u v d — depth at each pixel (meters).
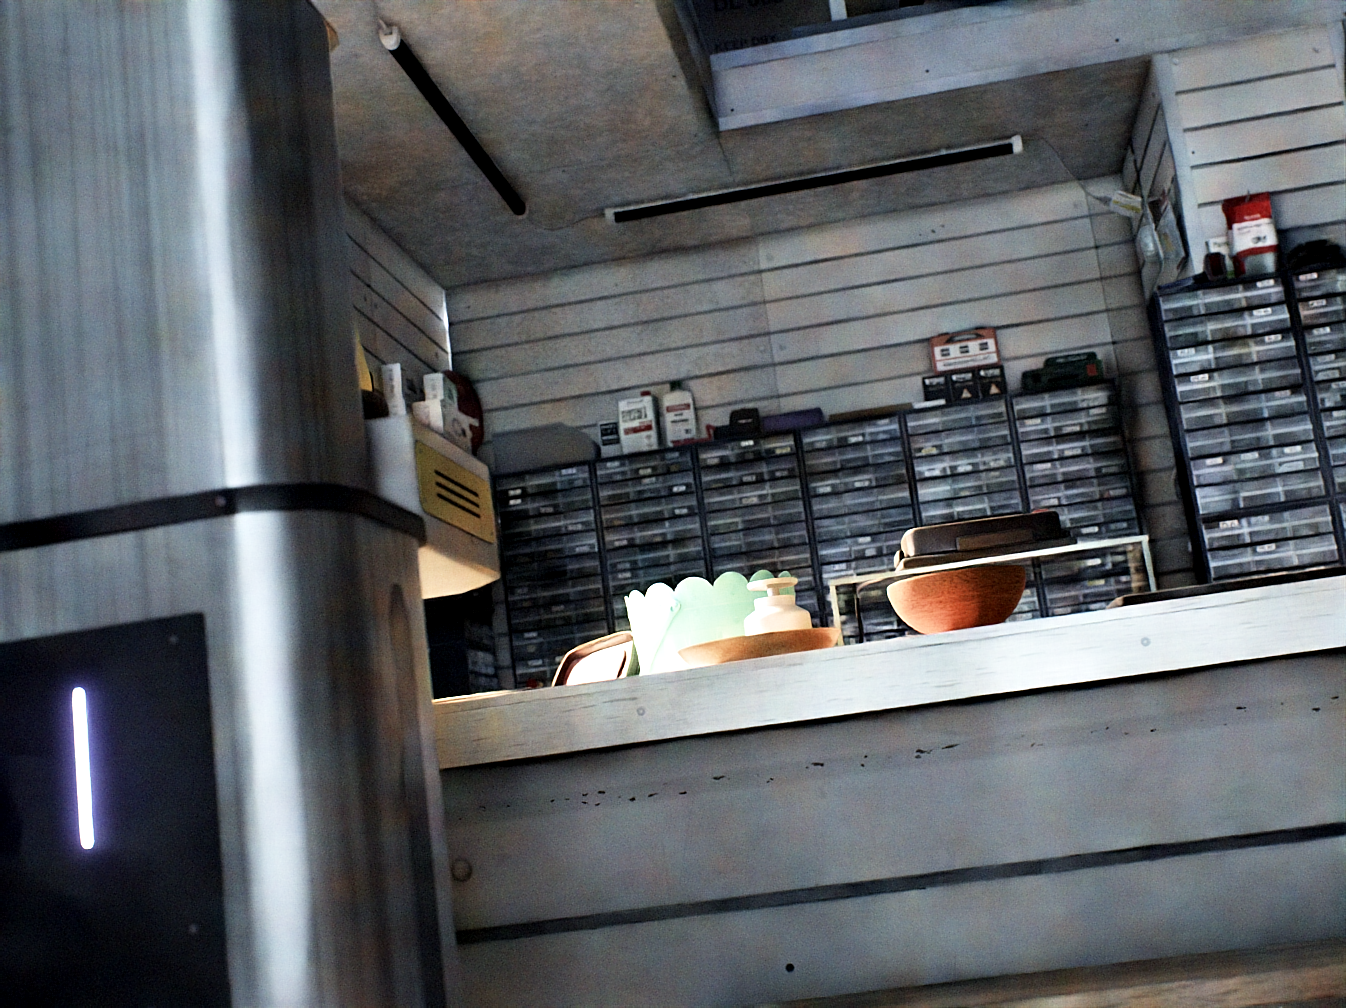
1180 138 4.331
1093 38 4.404
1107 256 5.191
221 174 0.995
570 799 1.465
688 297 5.370
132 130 1.005
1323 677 1.390
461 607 4.345
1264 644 1.368
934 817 1.417
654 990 1.426
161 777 0.905
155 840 0.900
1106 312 5.162
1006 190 5.249
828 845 1.426
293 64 1.054
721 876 1.435
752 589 1.743
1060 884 1.392
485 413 5.405
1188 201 4.299
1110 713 1.410
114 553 0.935
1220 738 1.394
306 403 0.993
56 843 0.909
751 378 5.292
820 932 1.414
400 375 4.668
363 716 0.935
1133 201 4.419
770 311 5.321
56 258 0.999
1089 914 1.385
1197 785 1.390
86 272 0.994
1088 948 1.380
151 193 0.996
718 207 5.077
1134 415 5.094
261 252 0.993
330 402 1.023
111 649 0.923
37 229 1.004
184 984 0.883
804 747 1.443
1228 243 4.246
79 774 0.913
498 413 5.397
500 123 4.292
